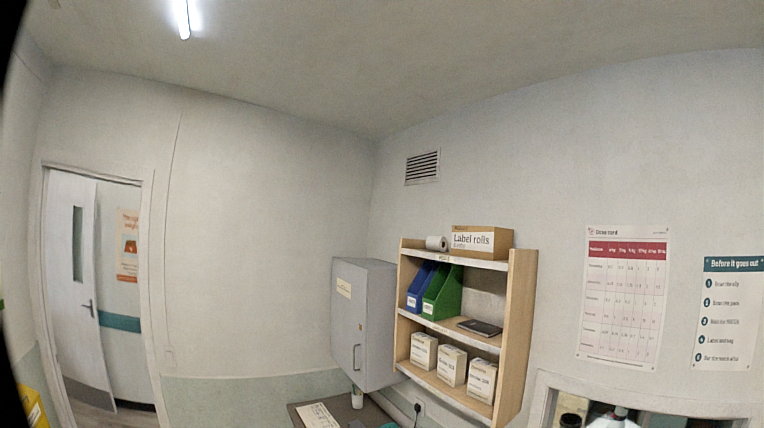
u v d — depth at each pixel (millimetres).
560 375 767
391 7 659
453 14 678
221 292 1084
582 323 751
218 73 872
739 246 389
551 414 821
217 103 1062
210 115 1037
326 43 808
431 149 1394
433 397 1202
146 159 758
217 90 1014
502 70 926
